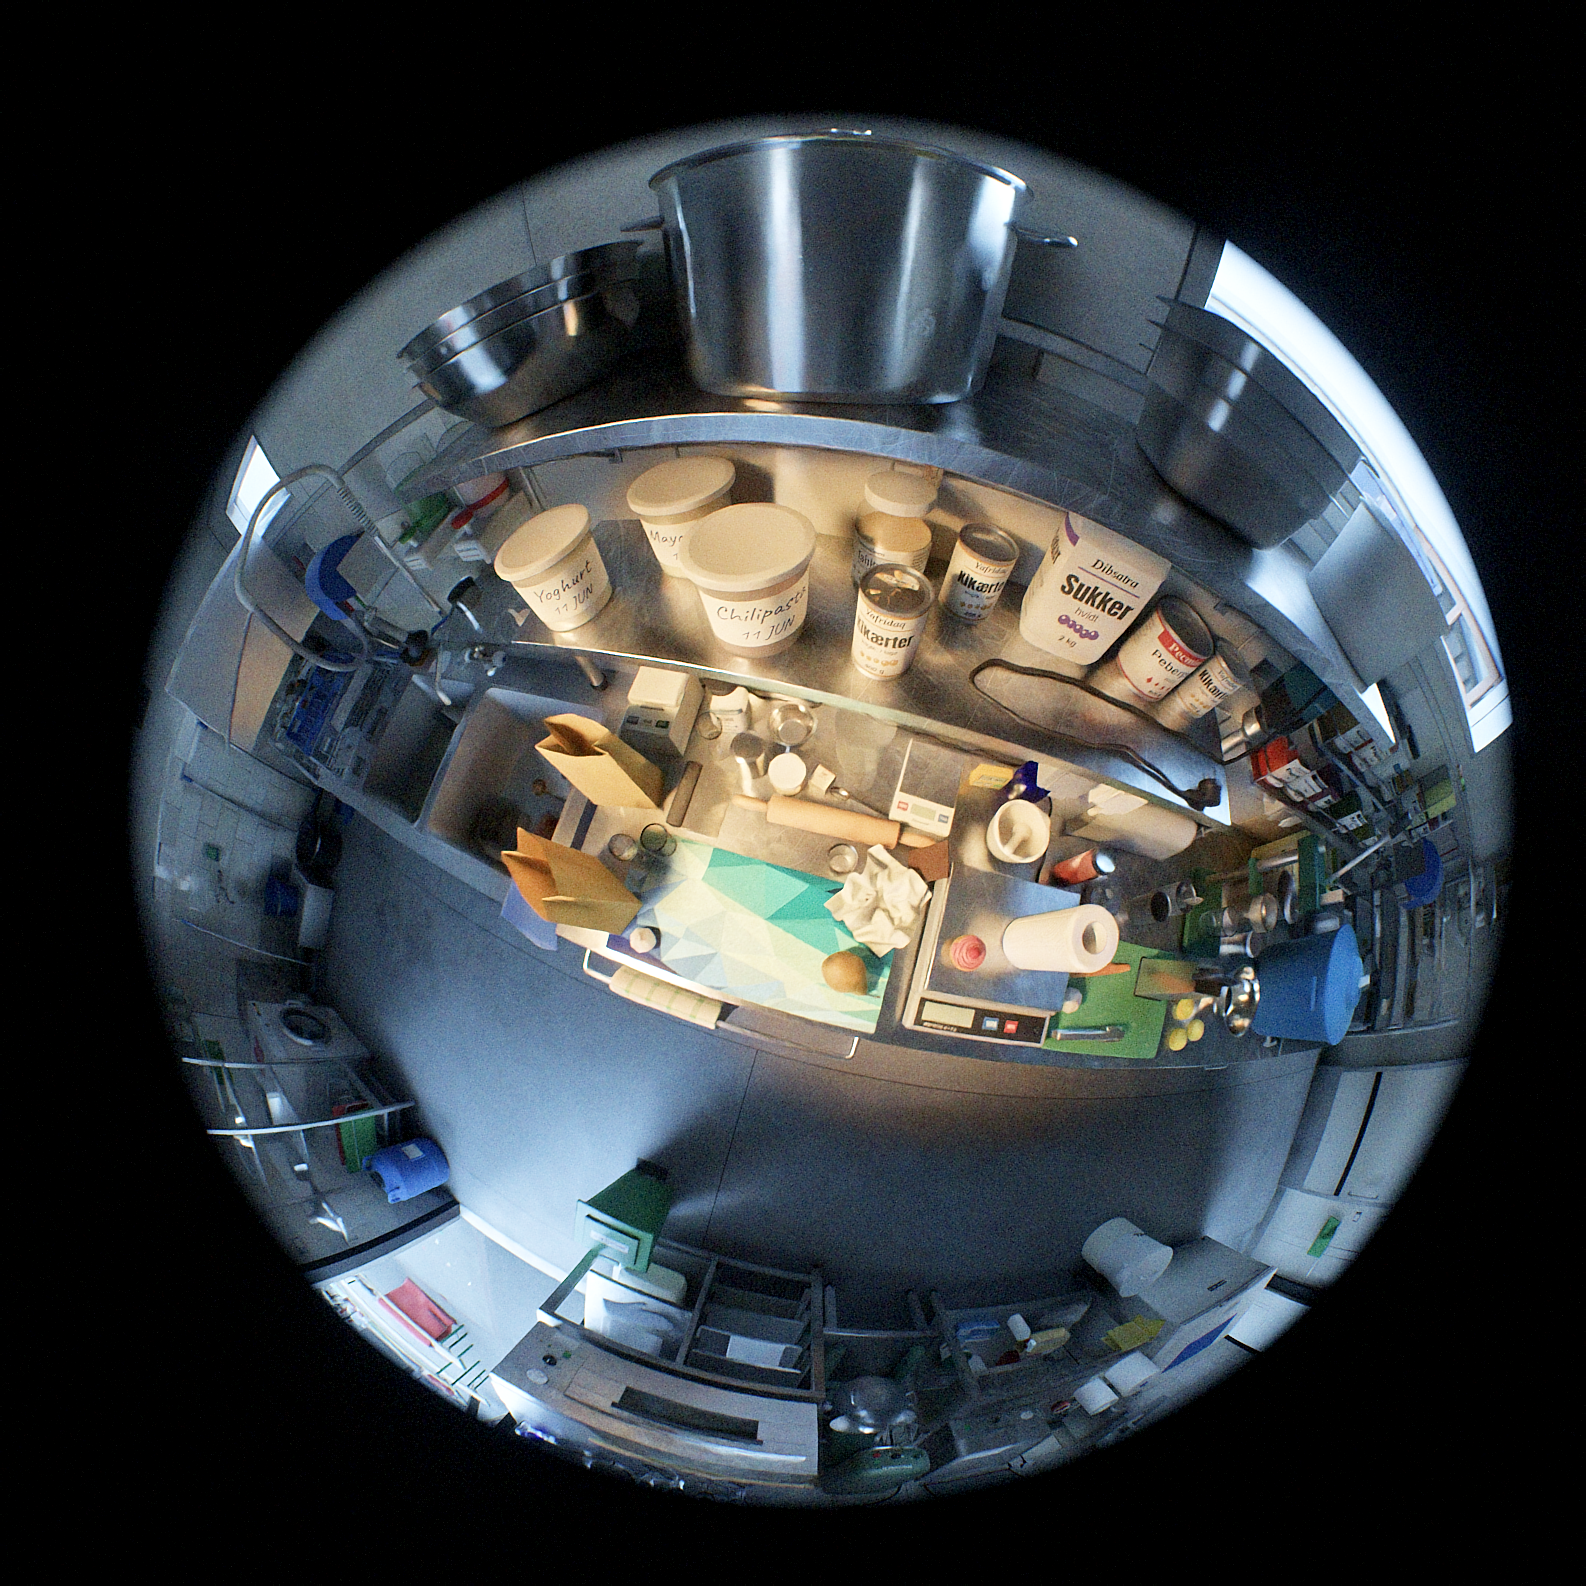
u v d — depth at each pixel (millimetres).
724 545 360
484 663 991
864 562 445
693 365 167
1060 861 871
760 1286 1133
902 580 377
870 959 806
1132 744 450
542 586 396
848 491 465
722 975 791
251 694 471
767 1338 786
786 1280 1154
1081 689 471
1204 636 377
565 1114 1389
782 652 473
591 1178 1290
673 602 499
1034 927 613
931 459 183
